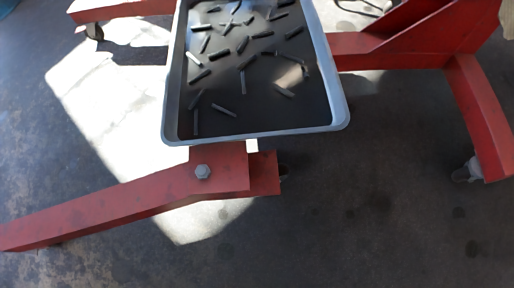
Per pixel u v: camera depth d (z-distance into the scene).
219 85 0.440
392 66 0.488
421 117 0.579
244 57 0.461
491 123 0.371
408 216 0.493
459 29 0.370
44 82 0.764
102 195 0.385
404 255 0.463
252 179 0.431
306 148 0.576
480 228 0.457
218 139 0.367
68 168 0.613
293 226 0.512
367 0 0.764
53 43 0.853
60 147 0.643
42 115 0.701
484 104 0.387
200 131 0.408
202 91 0.432
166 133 0.386
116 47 0.776
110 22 0.842
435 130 0.562
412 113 0.586
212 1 0.540
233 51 0.469
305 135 0.588
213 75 0.450
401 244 0.473
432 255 0.454
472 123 0.415
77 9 0.624
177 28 0.477
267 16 0.500
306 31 0.475
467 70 0.420
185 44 0.490
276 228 0.514
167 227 0.533
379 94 0.615
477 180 0.501
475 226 0.461
